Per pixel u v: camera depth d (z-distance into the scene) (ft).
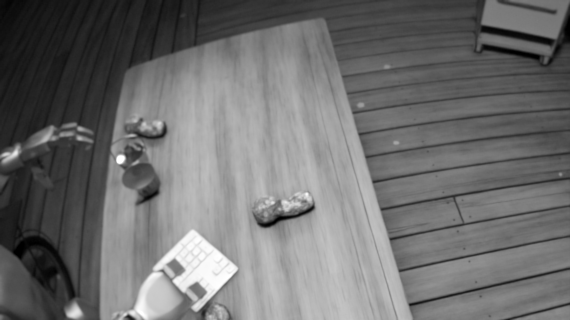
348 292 2.974
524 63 8.002
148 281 2.262
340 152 3.365
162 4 8.357
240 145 3.334
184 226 3.051
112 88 7.183
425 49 7.903
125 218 3.040
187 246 2.967
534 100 7.623
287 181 3.239
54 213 6.118
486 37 7.655
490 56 7.983
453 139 7.105
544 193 6.879
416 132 7.097
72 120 6.859
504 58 8.014
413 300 6.077
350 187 3.258
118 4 8.364
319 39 3.857
